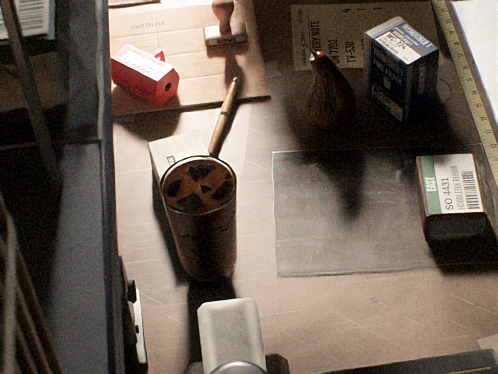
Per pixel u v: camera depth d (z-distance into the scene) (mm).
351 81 1513
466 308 1255
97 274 590
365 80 1471
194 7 1629
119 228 1364
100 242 604
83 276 589
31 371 400
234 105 1494
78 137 658
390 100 1441
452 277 1285
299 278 1298
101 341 561
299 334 1246
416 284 1282
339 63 1535
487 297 1263
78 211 620
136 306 1277
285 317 1262
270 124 1467
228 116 1467
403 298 1270
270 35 1586
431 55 1386
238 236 1345
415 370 1105
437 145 1426
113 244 626
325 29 1585
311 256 1318
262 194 1387
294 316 1262
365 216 1354
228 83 1516
